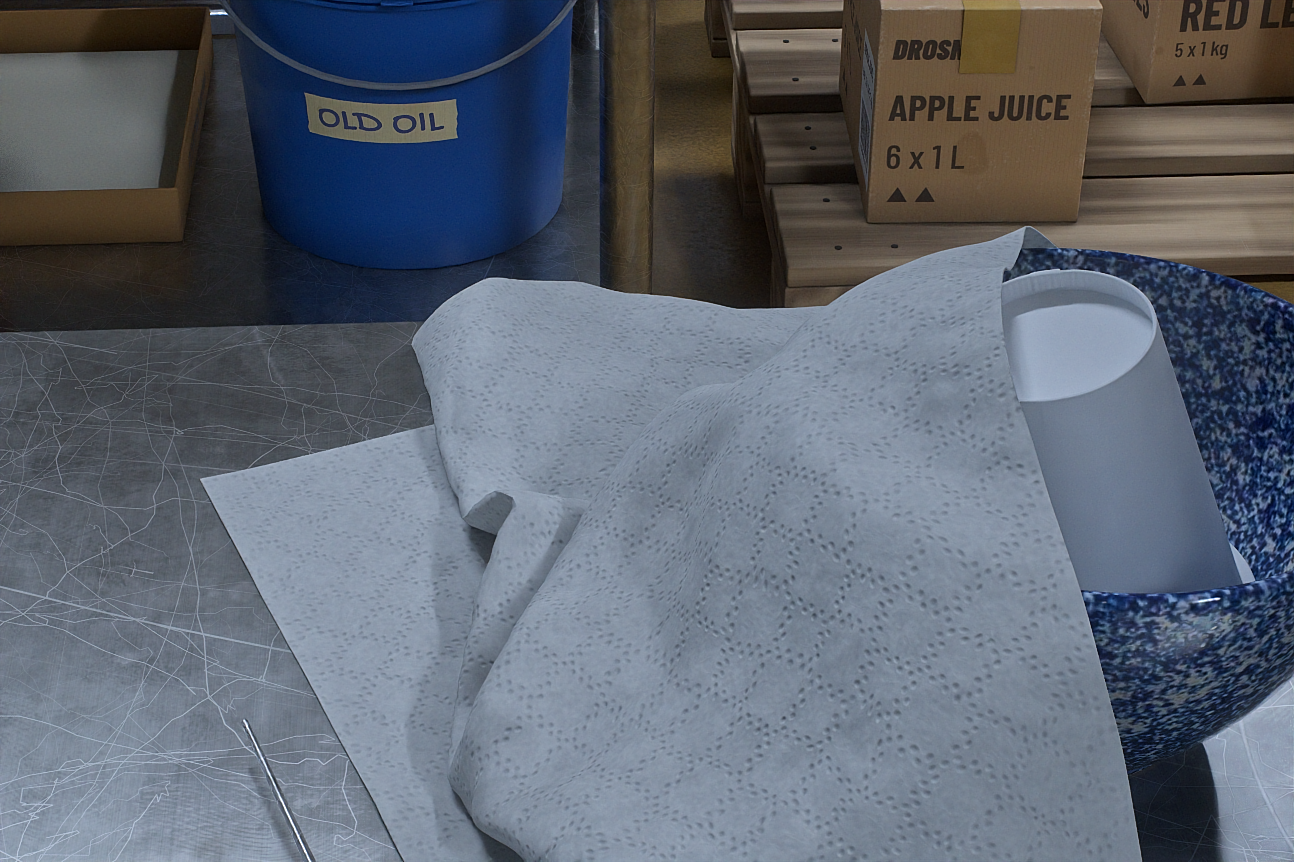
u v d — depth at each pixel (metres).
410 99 1.941
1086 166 2.371
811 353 0.609
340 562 0.688
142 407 0.752
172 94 2.259
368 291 2.011
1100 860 0.536
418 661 0.653
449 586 0.680
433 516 0.706
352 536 0.698
